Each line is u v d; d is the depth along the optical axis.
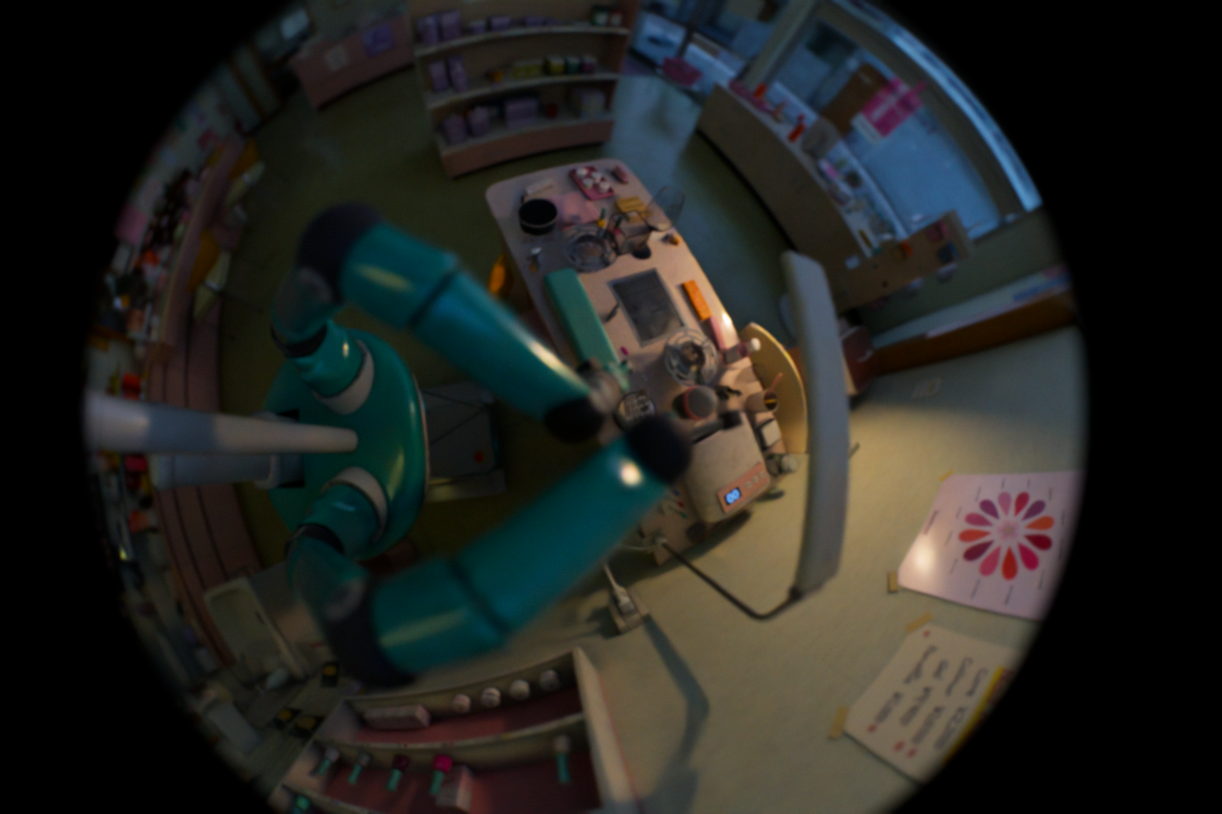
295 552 0.225
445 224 1.437
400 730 0.270
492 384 0.244
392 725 0.265
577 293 0.650
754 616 0.287
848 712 0.112
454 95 0.889
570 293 0.648
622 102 1.797
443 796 0.120
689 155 1.782
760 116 1.250
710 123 1.645
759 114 1.255
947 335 0.520
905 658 0.113
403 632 0.122
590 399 0.302
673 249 0.767
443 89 0.879
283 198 1.263
